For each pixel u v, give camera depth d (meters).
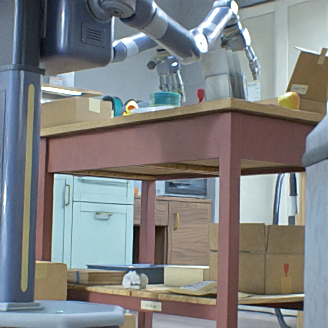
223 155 2.415
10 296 2.208
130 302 2.711
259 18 5.609
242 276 2.723
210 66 2.489
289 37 5.337
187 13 6.093
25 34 2.292
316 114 2.598
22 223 2.240
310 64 2.698
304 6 5.257
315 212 1.473
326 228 1.390
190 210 5.590
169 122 2.632
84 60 2.366
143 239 3.466
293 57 5.299
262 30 5.579
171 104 2.907
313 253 1.478
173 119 2.619
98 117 3.086
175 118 2.607
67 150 3.071
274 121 2.533
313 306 1.463
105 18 2.374
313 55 2.688
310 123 2.639
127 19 2.369
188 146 2.554
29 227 2.257
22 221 2.241
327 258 1.377
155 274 3.122
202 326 4.472
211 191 5.755
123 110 3.428
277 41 5.407
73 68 2.469
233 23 2.809
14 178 2.235
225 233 2.384
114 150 2.846
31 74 2.283
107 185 4.989
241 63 5.711
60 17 2.326
